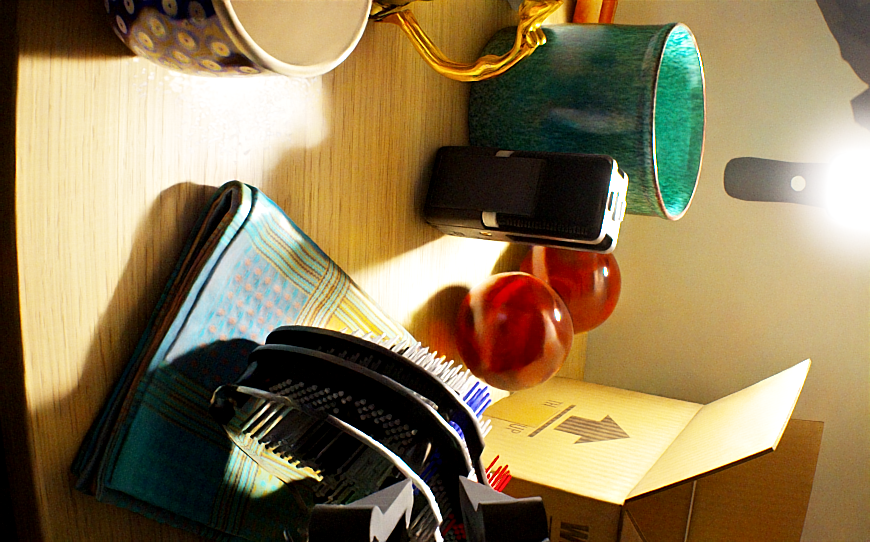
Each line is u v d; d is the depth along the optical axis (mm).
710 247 732
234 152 375
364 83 454
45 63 281
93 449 313
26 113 277
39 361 294
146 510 334
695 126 596
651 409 632
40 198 288
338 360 338
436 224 518
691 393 756
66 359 306
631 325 788
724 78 706
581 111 503
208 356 359
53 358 300
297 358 350
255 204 360
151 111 330
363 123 458
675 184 590
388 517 244
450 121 539
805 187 598
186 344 342
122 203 323
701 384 749
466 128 558
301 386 359
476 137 553
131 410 318
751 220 705
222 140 368
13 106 272
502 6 583
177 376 341
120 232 324
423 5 495
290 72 269
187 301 337
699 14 712
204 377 358
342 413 358
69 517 310
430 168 524
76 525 314
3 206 282
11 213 278
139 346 333
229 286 362
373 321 464
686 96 592
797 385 519
